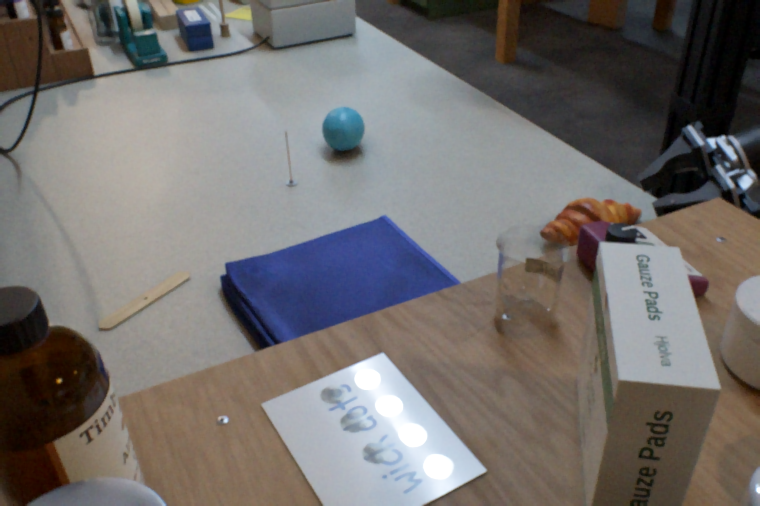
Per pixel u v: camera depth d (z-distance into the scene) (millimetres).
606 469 330
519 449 402
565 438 408
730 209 603
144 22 1392
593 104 3010
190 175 973
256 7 1405
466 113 1117
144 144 1056
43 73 1254
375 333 486
